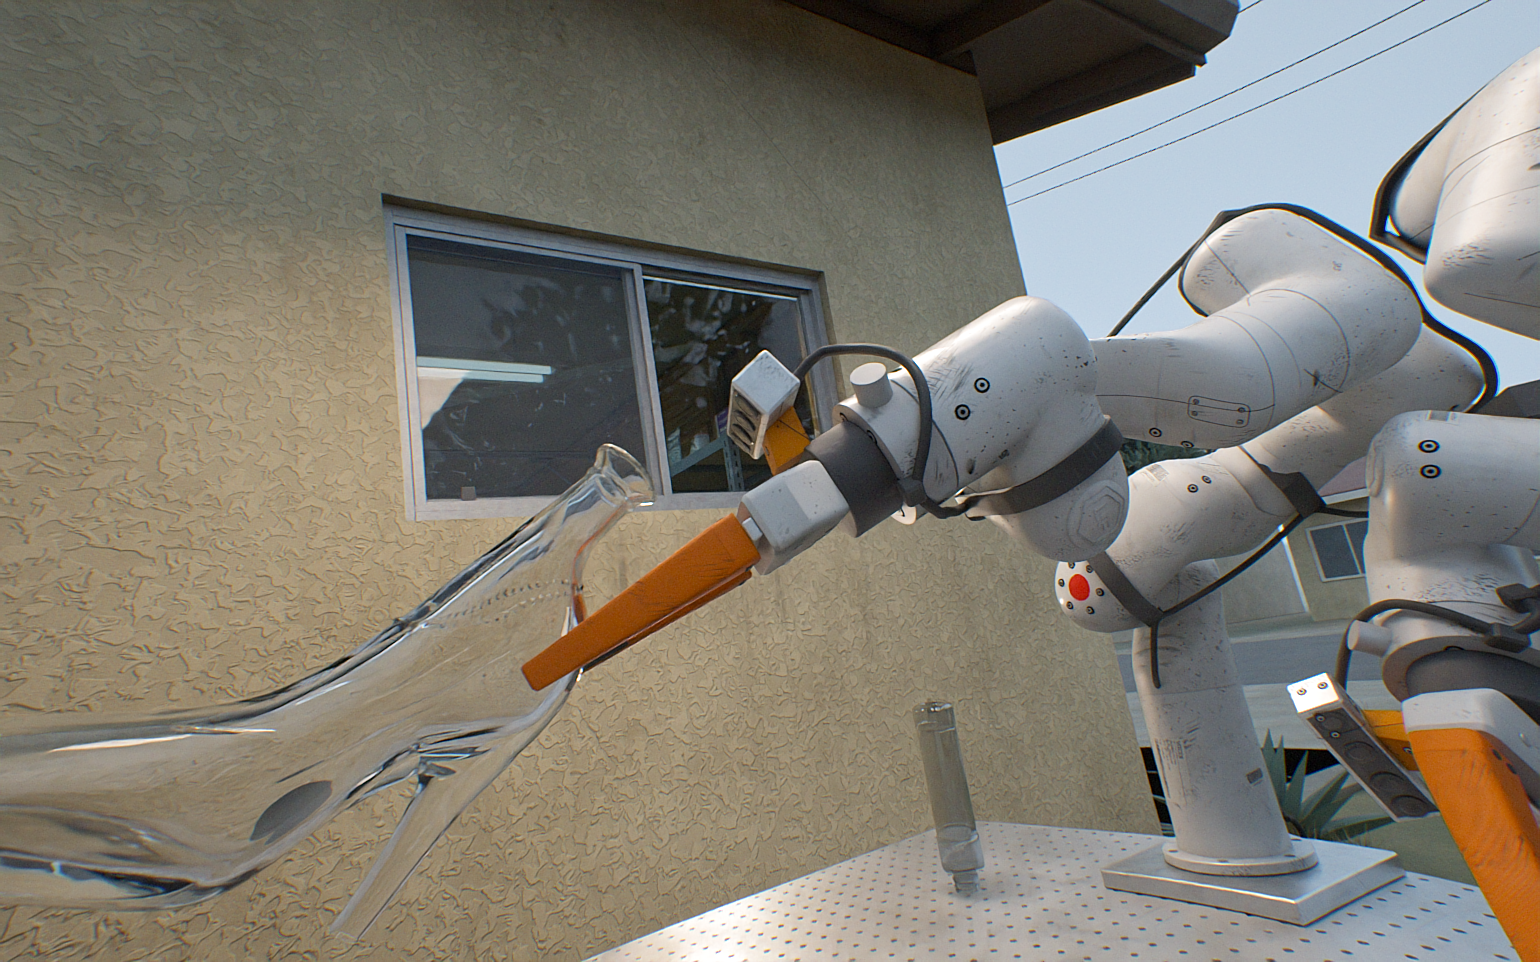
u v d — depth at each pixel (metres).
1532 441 0.517
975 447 0.435
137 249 1.331
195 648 1.231
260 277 1.404
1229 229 0.614
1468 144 0.611
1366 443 0.707
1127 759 2.292
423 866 1.309
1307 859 0.797
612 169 1.857
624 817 1.494
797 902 0.980
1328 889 0.753
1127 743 2.310
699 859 1.550
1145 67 2.773
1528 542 0.529
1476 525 0.528
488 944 1.332
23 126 1.320
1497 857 0.411
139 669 1.198
